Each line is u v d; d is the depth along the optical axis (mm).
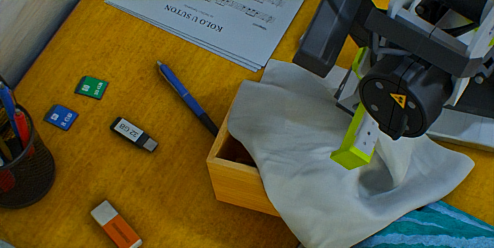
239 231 1059
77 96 1149
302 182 972
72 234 1070
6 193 1095
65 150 1118
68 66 1169
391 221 990
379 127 785
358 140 831
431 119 744
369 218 973
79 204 1086
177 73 1155
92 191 1092
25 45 1175
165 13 1191
